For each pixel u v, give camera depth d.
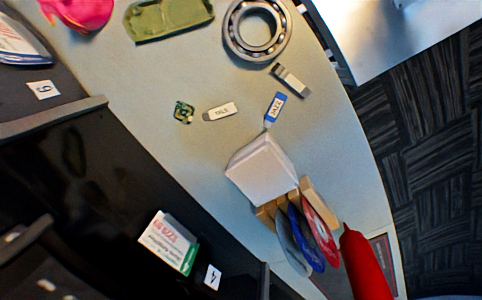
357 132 0.234
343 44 0.260
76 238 0.159
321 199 0.271
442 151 0.980
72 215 0.166
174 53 0.223
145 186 0.272
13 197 0.123
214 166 0.306
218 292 0.277
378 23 0.226
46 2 0.144
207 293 0.259
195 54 0.220
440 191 1.135
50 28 0.217
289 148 0.266
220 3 0.184
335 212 0.313
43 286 0.089
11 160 0.131
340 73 0.331
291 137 0.257
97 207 0.196
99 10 0.179
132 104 0.272
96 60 0.241
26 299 0.081
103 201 0.206
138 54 0.230
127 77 0.250
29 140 0.153
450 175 1.048
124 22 0.197
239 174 0.239
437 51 0.707
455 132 0.891
